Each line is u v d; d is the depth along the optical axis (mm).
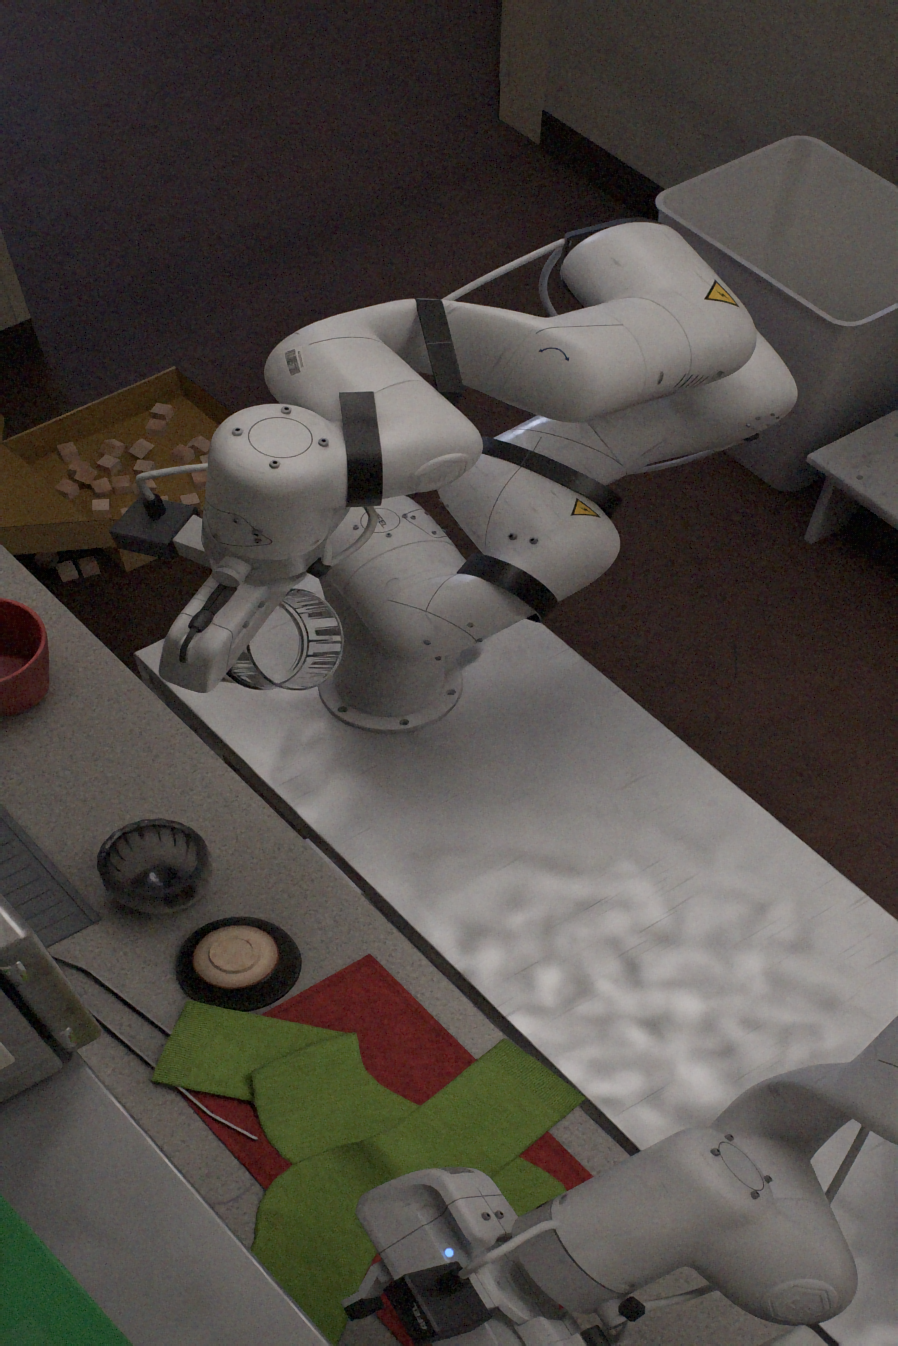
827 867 1533
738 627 2683
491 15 3576
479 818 1561
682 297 1180
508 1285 1044
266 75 3461
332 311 3079
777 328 2517
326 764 1593
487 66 3479
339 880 1473
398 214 3226
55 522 2665
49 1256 845
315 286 3115
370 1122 1345
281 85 3443
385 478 1042
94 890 1467
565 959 1482
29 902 1457
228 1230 927
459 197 3253
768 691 2615
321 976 1422
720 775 1587
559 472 1349
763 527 2797
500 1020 1479
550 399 1152
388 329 1103
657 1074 1423
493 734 1612
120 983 1418
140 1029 1395
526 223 3212
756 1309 1020
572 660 1660
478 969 1476
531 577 1325
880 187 2571
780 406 1310
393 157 3319
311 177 3285
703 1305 1273
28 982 841
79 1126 959
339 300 3095
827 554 2766
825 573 2744
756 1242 997
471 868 1532
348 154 3323
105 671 1595
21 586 1652
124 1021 1399
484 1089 1361
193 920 1451
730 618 2693
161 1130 1348
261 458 1008
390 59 3492
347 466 1024
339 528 1379
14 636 1572
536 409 1168
